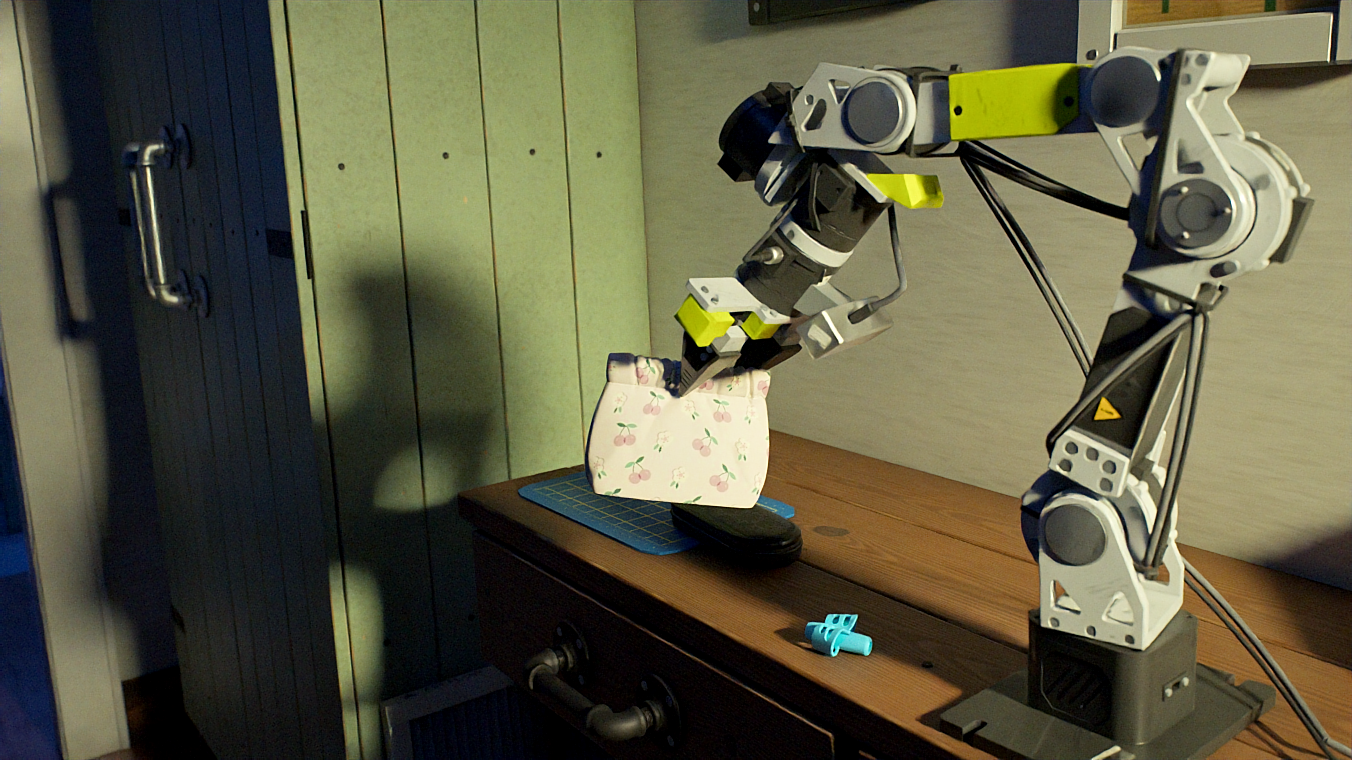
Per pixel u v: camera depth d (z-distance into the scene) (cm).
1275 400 92.5
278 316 141.6
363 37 134.5
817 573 97.1
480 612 122.3
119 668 233.4
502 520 115.5
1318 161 87.2
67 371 219.2
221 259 159.3
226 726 201.4
